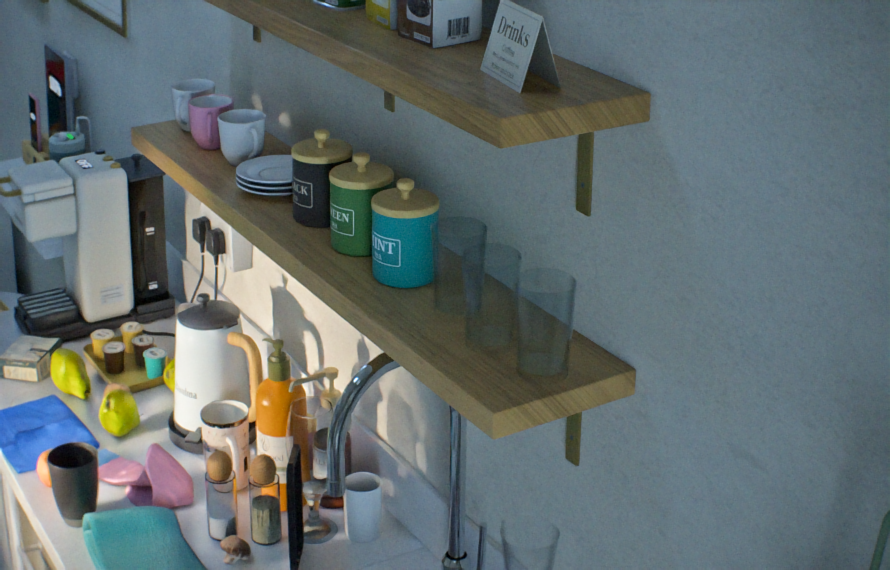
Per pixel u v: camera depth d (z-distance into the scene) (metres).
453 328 1.706
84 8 3.175
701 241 1.485
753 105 1.383
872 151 1.253
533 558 1.871
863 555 1.335
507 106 1.455
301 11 1.843
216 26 2.538
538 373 1.601
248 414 2.225
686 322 1.526
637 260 1.585
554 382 1.582
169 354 2.677
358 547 2.105
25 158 3.414
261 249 1.991
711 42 1.422
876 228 1.264
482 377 1.591
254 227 2.002
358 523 2.104
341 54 1.692
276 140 2.358
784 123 1.349
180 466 2.217
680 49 1.465
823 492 1.375
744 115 1.397
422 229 1.791
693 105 1.462
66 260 2.779
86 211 2.658
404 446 2.143
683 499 1.575
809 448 1.384
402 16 1.704
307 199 1.985
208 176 2.190
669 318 1.551
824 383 1.353
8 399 2.491
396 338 1.680
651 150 1.534
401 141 2.009
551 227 1.721
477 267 1.877
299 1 1.899
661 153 1.520
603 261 1.641
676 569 1.604
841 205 1.299
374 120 2.069
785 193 1.363
